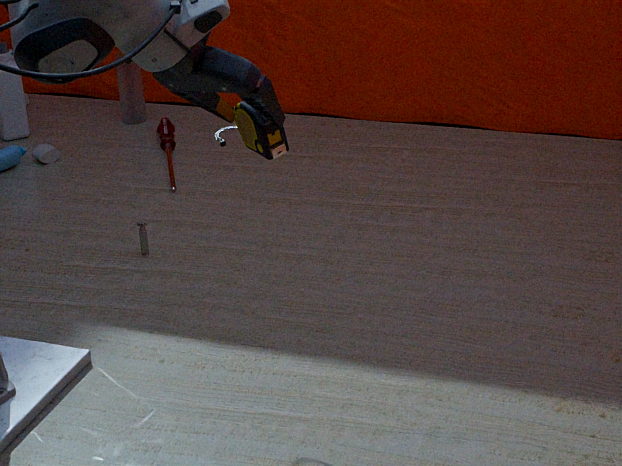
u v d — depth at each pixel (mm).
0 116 2597
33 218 2280
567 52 2387
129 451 1626
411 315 1883
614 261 1988
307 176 2363
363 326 1864
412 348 1801
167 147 2486
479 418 1638
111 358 1832
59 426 1687
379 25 2496
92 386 1769
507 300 1903
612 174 2278
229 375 1770
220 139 1724
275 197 2289
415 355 1783
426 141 2474
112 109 2755
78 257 2129
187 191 2339
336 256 2068
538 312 1865
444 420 1639
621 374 1706
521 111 2463
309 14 2557
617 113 2395
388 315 1887
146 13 1435
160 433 1657
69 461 1616
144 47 1376
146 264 2089
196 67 1531
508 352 1774
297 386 1734
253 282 2008
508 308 1882
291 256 2079
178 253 2117
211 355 1821
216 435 1644
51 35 1422
